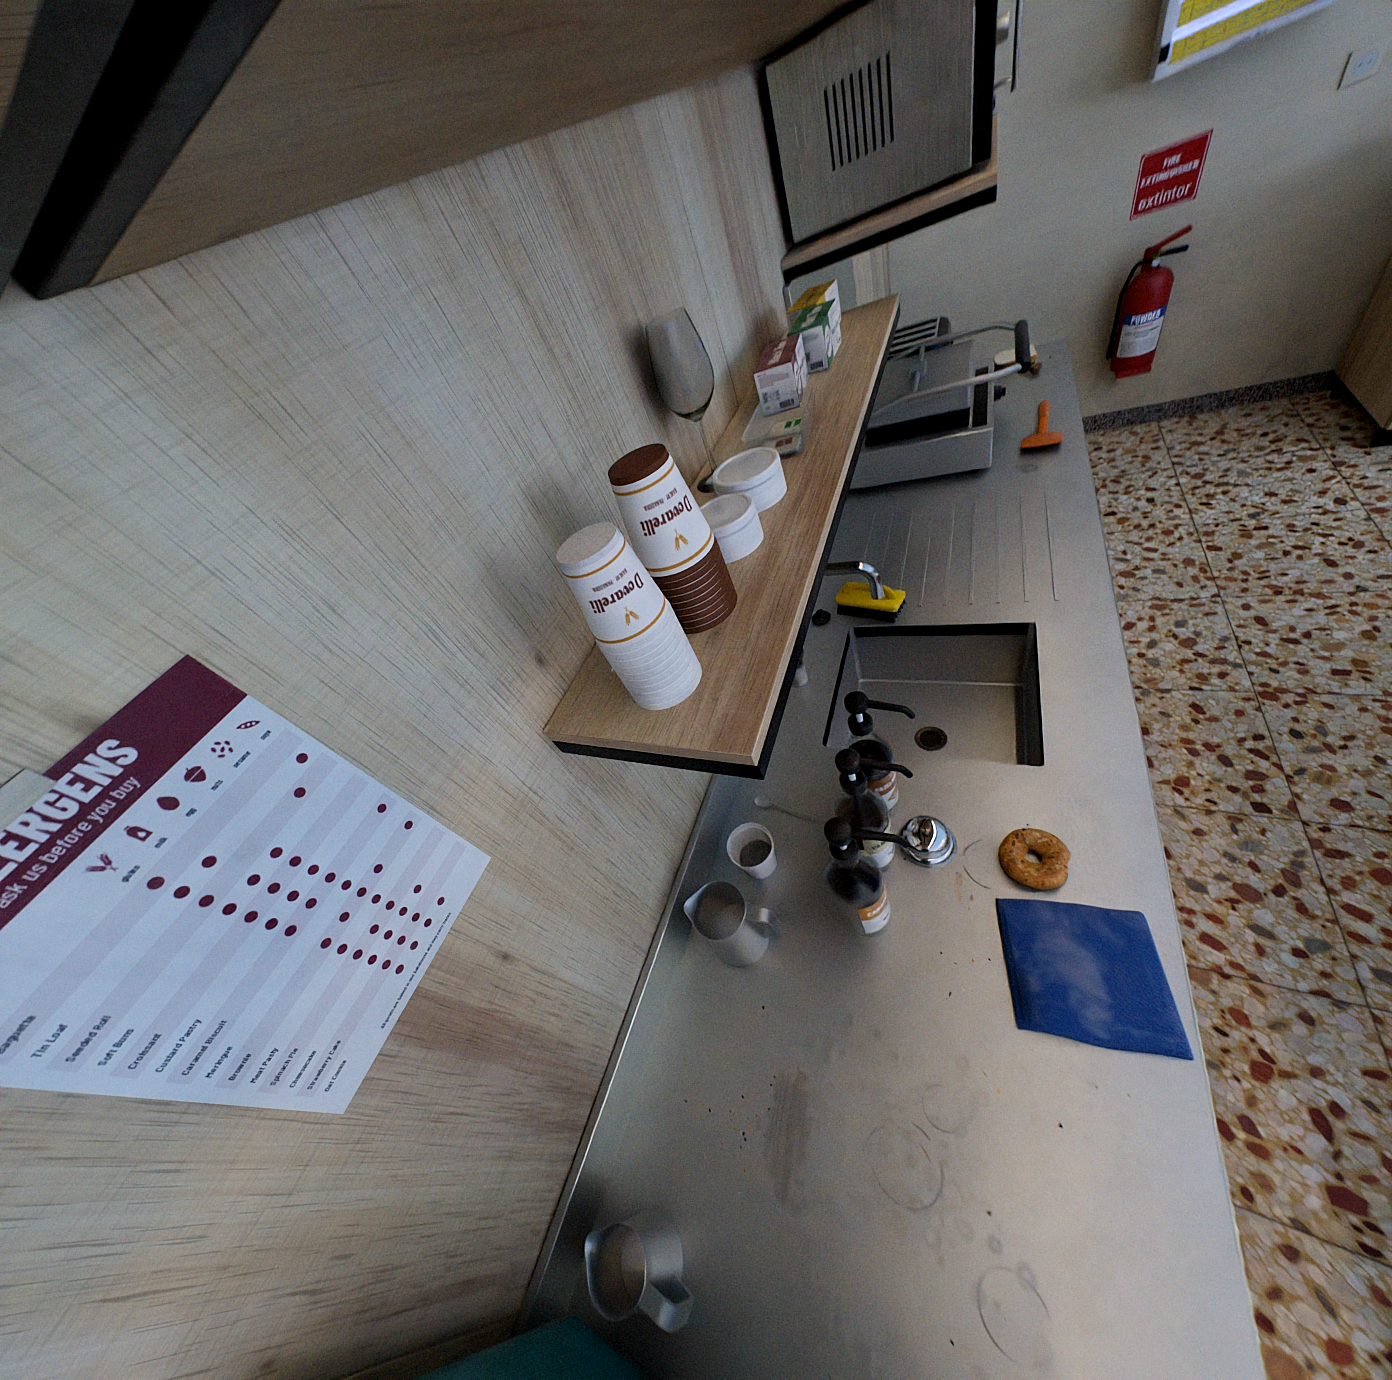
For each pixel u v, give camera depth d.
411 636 0.422
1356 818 1.295
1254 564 1.849
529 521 0.529
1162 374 2.409
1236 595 1.799
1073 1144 0.544
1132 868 0.680
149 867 0.289
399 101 0.254
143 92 0.156
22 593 0.248
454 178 0.440
